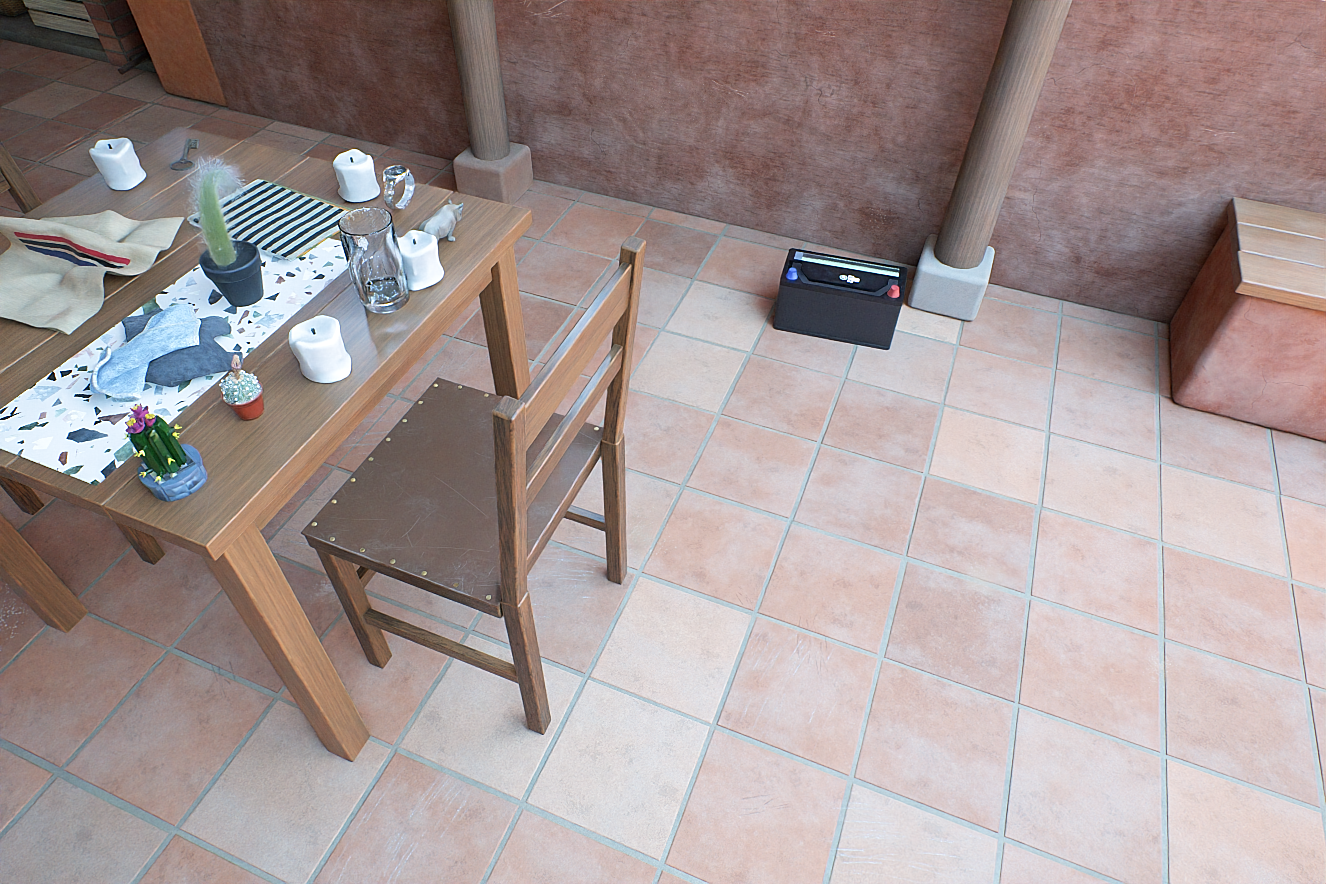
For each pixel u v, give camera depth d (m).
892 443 2.207
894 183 2.604
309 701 1.424
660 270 2.733
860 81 2.435
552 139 2.972
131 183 1.596
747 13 2.426
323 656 1.396
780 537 1.987
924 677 1.741
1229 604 1.876
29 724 1.641
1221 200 2.285
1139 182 2.333
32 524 1.979
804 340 2.496
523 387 1.839
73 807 1.534
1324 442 2.234
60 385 1.219
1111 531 2.015
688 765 1.605
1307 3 1.936
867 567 1.932
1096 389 2.366
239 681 1.713
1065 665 1.765
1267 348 2.108
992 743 1.645
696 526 2.005
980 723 1.673
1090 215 2.445
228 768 1.587
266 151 1.713
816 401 2.313
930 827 1.533
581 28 2.649
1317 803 1.575
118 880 1.450
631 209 2.987
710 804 1.556
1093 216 2.443
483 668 1.544
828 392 2.339
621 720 1.665
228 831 1.509
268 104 3.373
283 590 1.244
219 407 1.196
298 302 1.363
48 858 1.473
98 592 1.852
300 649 1.328
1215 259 2.307
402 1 2.826
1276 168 2.184
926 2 2.231
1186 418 2.289
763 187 2.785
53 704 1.670
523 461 1.073
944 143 2.464
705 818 1.538
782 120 2.604
